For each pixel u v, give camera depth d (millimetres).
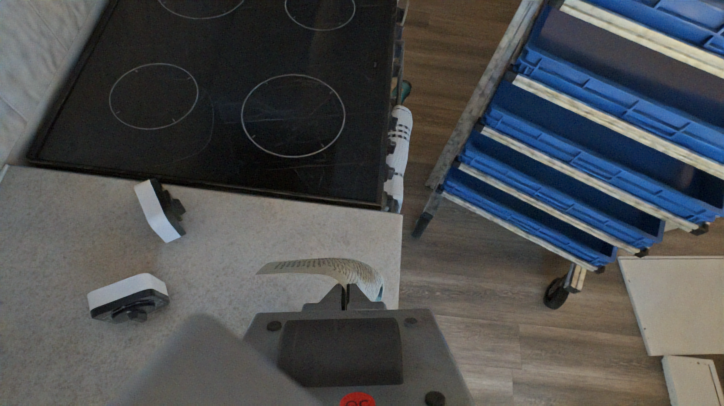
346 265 300
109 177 570
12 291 494
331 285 538
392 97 1574
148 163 603
